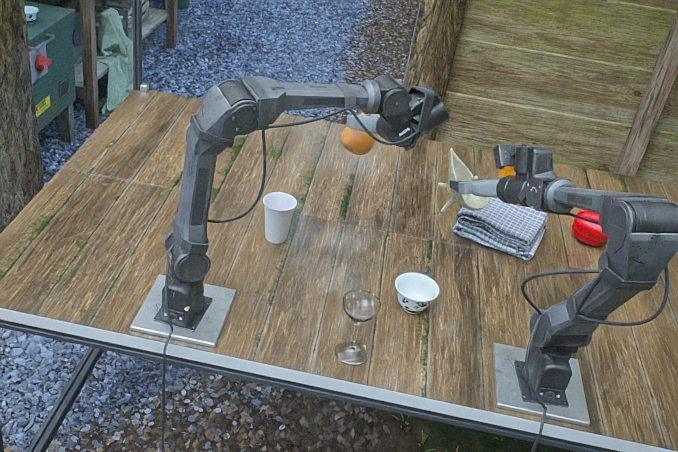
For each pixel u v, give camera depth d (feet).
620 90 6.789
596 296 3.600
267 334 4.430
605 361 4.555
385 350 4.426
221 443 7.118
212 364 4.349
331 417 7.536
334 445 7.248
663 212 3.298
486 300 4.925
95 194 5.460
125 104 6.706
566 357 4.084
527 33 6.700
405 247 5.328
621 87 6.772
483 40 6.819
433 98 4.236
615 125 6.955
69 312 4.403
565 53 6.733
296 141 6.474
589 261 5.433
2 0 7.077
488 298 4.945
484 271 5.191
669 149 6.980
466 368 4.374
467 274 5.140
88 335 4.359
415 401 4.170
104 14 12.453
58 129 11.825
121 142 6.132
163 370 4.260
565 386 4.080
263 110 3.774
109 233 5.086
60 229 5.064
